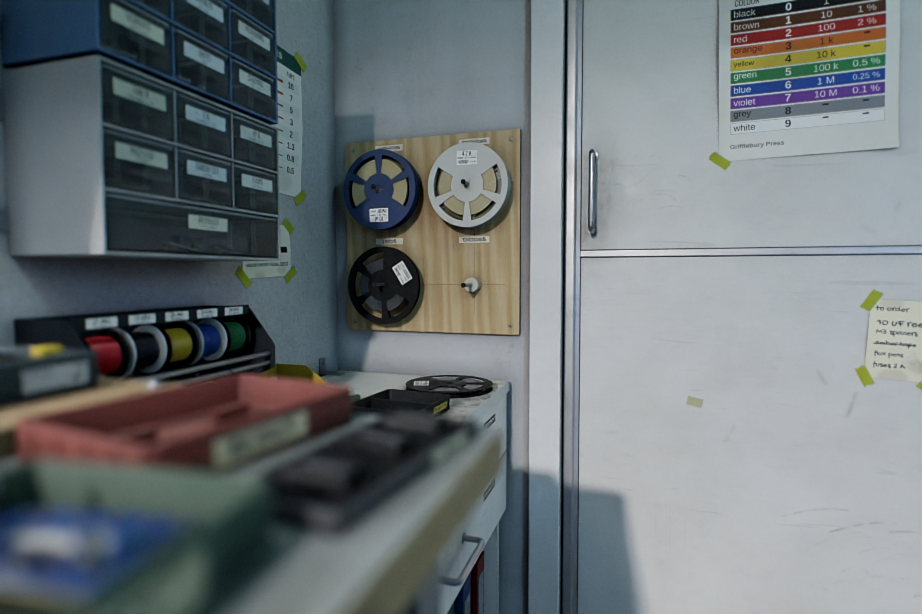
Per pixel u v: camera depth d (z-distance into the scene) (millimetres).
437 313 1241
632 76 1124
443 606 809
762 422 1080
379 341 1304
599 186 1154
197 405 388
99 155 587
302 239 1195
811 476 1058
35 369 365
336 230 1326
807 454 1058
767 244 1062
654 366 1137
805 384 1053
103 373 657
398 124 1263
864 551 1036
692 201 1100
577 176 1163
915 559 1012
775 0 1037
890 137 988
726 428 1100
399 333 1287
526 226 1183
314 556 199
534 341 1171
